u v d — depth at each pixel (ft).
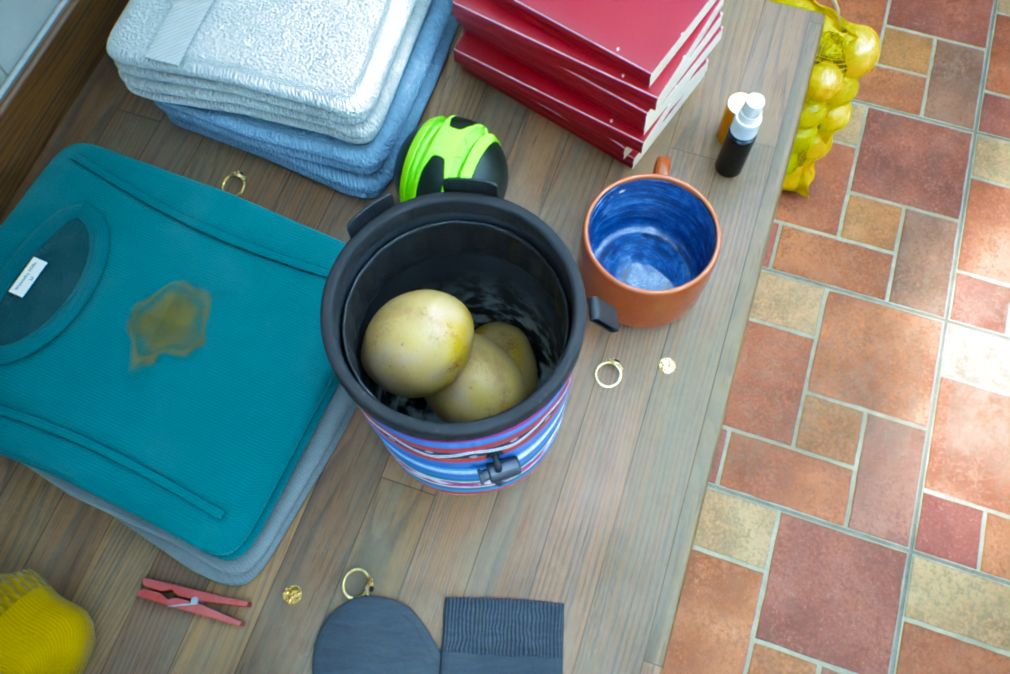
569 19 2.064
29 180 2.347
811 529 4.880
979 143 5.873
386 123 2.219
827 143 5.342
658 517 1.970
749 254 2.231
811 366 5.265
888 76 6.102
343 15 2.123
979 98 6.027
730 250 2.236
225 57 2.084
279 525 1.912
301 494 1.968
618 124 2.202
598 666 1.849
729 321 2.158
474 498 1.991
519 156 2.359
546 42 2.105
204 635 1.884
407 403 2.061
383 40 2.110
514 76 2.265
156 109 2.433
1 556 1.956
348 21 2.116
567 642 1.868
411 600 1.906
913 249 5.565
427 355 1.578
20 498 2.007
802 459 5.037
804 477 4.996
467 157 2.054
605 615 1.889
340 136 2.152
